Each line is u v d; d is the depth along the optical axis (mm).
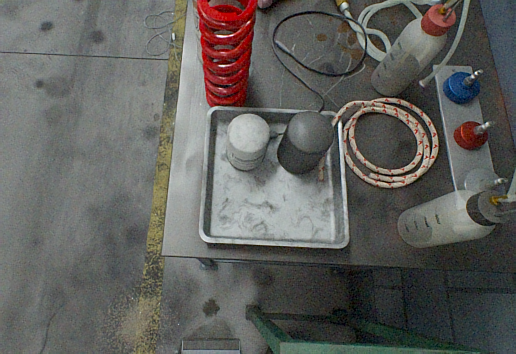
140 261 1406
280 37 669
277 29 675
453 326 769
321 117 495
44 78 1679
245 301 1361
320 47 663
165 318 1338
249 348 1307
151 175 1525
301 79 633
